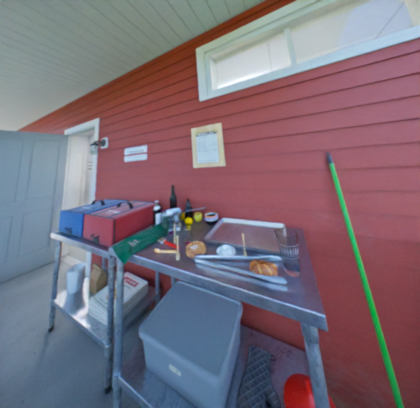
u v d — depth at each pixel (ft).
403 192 2.558
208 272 2.100
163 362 2.520
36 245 7.180
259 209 3.562
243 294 1.768
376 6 4.671
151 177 5.323
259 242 2.727
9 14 4.000
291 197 3.287
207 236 2.998
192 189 4.484
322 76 3.317
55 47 5.166
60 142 8.459
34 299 5.325
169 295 3.476
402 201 2.541
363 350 2.528
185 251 2.642
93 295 4.358
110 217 3.656
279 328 3.078
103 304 3.710
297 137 3.389
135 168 5.768
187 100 4.987
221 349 2.408
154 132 5.547
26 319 4.608
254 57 6.594
